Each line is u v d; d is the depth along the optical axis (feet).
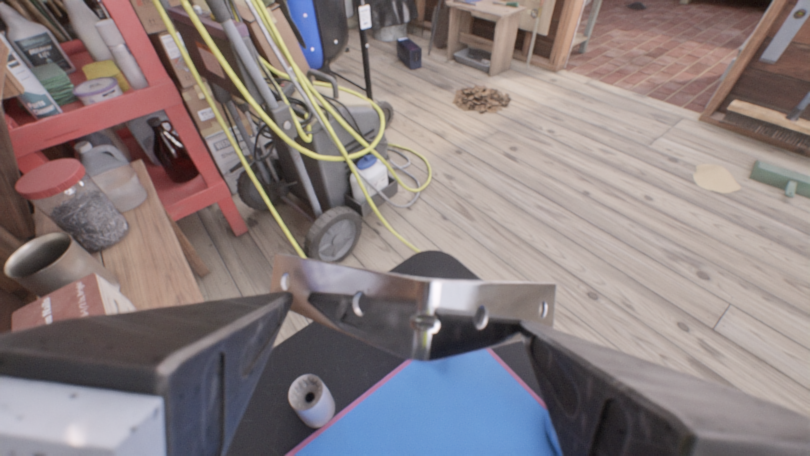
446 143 6.202
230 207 4.556
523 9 7.232
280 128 3.058
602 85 7.389
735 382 3.187
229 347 0.210
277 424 0.983
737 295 3.797
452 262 1.346
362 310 1.223
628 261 4.203
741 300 3.752
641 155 5.631
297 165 3.455
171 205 4.042
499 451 0.900
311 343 1.148
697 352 3.399
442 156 5.935
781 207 4.661
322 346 1.138
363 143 3.913
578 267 4.186
